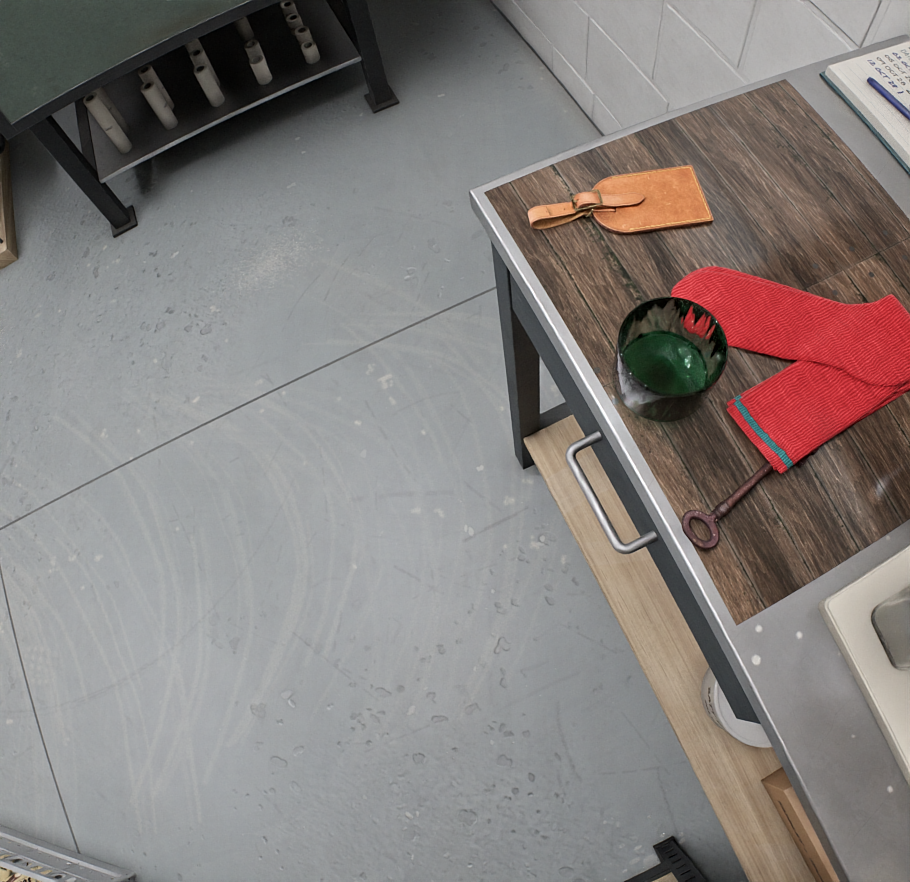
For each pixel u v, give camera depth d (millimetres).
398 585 1419
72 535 1525
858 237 611
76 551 1510
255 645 1401
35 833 1285
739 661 499
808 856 937
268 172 1834
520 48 1912
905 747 443
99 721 1367
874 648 473
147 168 1900
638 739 1268
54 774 1331
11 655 1435
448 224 1710
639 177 648
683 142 665
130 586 1469
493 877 1200
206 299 1708
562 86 1840
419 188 1759
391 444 1526
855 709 474
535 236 641
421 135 1823
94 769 1330
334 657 1379
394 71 1925
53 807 1304
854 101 662
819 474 539
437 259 1677
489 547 1428
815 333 574
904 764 442
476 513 1455
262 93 1694
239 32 1753
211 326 1679
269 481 1524
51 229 1867
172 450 1573
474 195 666
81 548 1511
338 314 1652
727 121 671
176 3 1185
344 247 1717
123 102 1757
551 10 1650
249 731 1339
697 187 639
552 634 1356
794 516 530
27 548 1524
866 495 528
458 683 1340
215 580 1457
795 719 477
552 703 1309
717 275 603
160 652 1412
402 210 1739
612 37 1448
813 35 879
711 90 1203
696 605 596
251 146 1877
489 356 1575
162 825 1280
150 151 1668
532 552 1416
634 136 673
